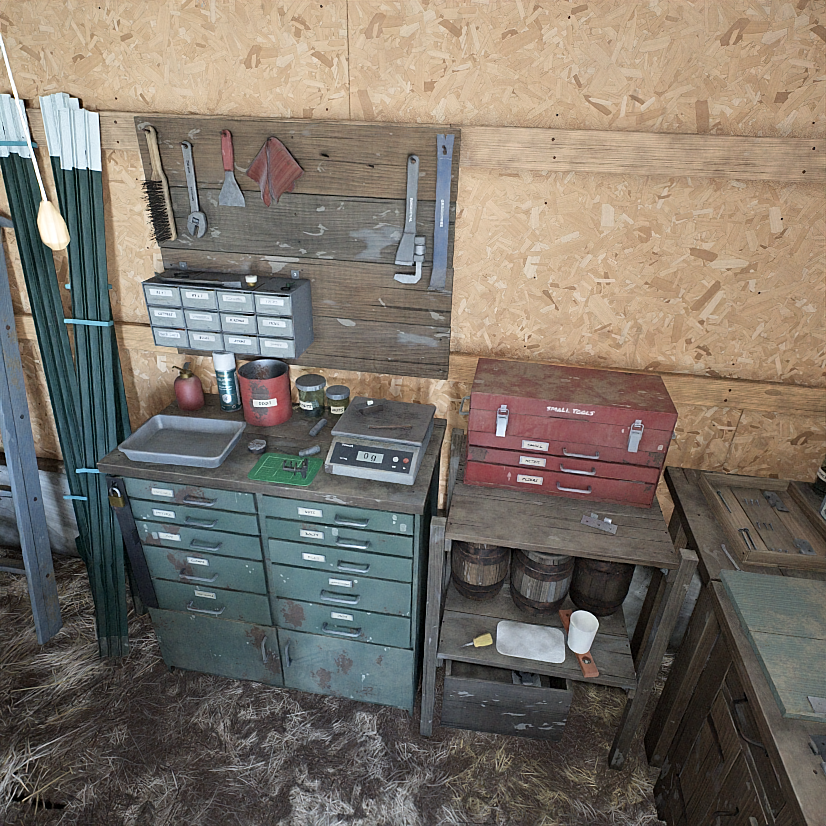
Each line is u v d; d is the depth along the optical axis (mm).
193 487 1537
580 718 1905
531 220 1537
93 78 1549
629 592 2049
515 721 1804
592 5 1291
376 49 1404
